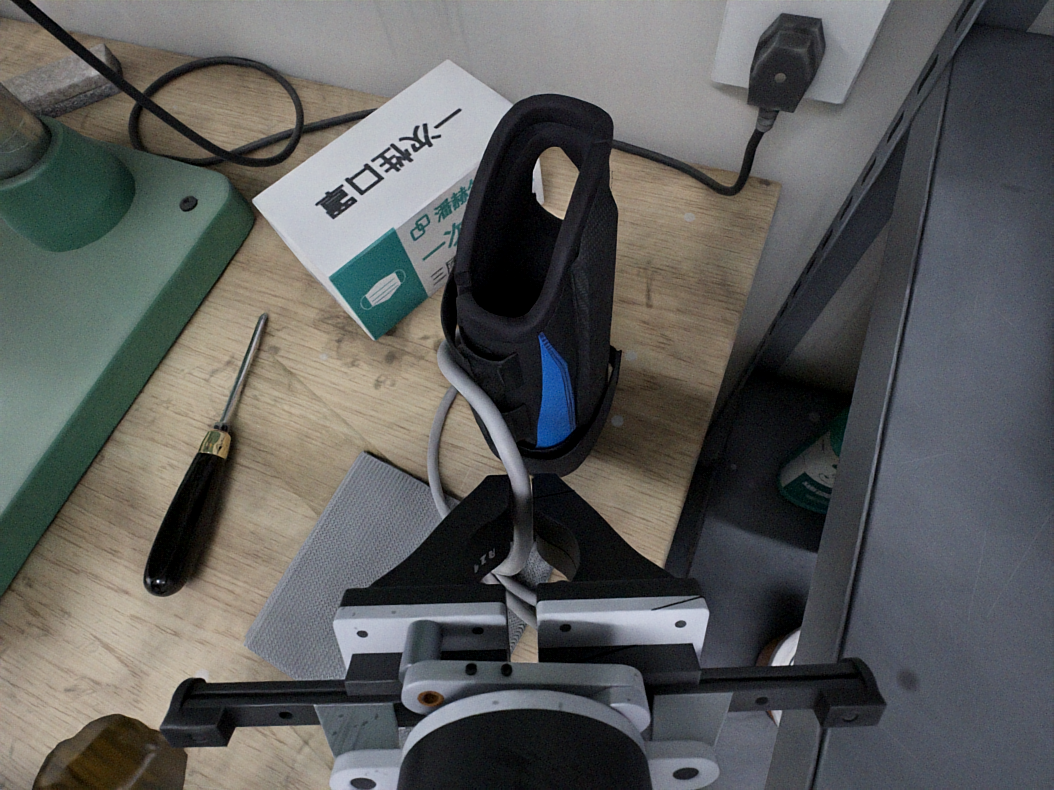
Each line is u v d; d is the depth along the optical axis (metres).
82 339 0.412
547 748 0.103
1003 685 0.185
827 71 0.331
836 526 0.234
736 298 0.412
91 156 0.431
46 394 0.397
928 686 0.187
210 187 0.458
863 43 0.310
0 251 0.457
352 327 0.438
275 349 0.438
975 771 0.177
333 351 0.432
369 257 0.364
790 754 0.202
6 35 0.649
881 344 0.255
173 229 0.445
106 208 0.442
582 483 0.371
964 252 0.248
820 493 0.587
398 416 0.405
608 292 0.230
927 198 0.264
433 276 0.425
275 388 0.425
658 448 0.375
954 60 0.296
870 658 0.192
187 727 0.130
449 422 0.398
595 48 0.413
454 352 0.211
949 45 0.296
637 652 0.139
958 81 0.286
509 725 0.106
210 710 0.134
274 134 0.519
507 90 0.481
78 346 0.410
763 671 0.139
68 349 0.410
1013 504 0.206
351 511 0.374
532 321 0.190
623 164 0.472
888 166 0.400
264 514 0.387
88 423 0.402
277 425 0.412
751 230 0.433
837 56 0.321
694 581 0.142
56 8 0.620
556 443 0.309
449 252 0.419
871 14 0.296
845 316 0.573
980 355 0.229
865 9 0.295
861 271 0.509
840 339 0.610
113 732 0.343
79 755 0.339
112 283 0.430
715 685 0.137
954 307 0.239
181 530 0.361
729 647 0.607
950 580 0.199
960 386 0.225
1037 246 0.246
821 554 0.241
